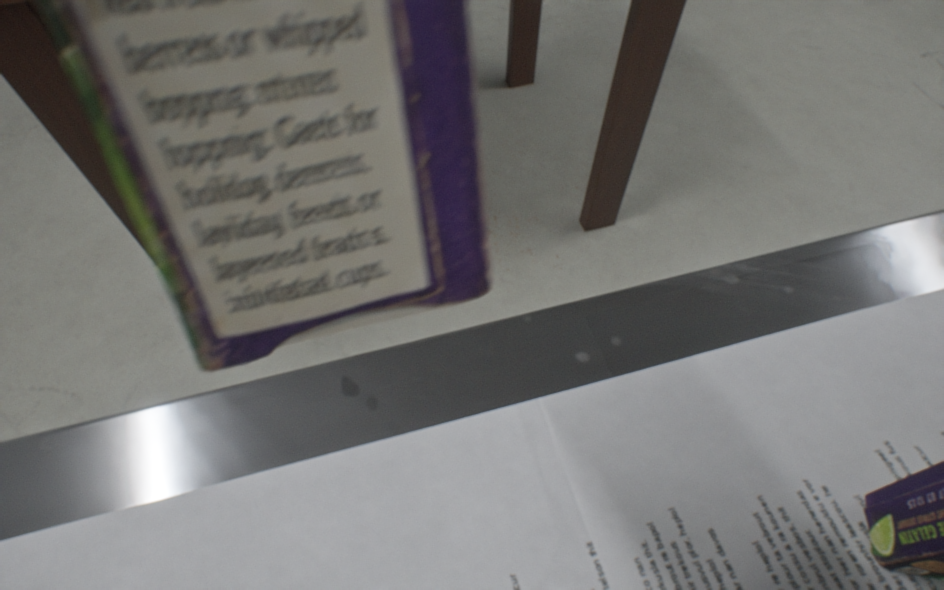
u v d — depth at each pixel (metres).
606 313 0.254
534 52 1.683
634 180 1.528
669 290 0.261
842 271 0.265
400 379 0.238
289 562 0.197
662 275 1.345
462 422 0.225
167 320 1.300
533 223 1.446
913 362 0.236
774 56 1.841
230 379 1.210
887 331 0.245
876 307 0.252
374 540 0.201
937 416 0.222
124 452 0.222
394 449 0.220
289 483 0.213
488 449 0.219
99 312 1.316
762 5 2.020
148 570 0.196
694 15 1.992
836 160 1.558
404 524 0.204
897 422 0.221
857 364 0.236
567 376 0.237
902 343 0.241
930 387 0.230
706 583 0.190
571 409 0.228
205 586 0.193
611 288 1.326
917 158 1.555
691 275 0.266
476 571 0.194
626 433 0.221
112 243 1.437
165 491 0.213
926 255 0.269
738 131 1.634
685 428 0.222
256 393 0.235
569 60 1.849
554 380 0.236
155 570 0.196
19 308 1.327
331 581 0.193
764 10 2.001
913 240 0.275
